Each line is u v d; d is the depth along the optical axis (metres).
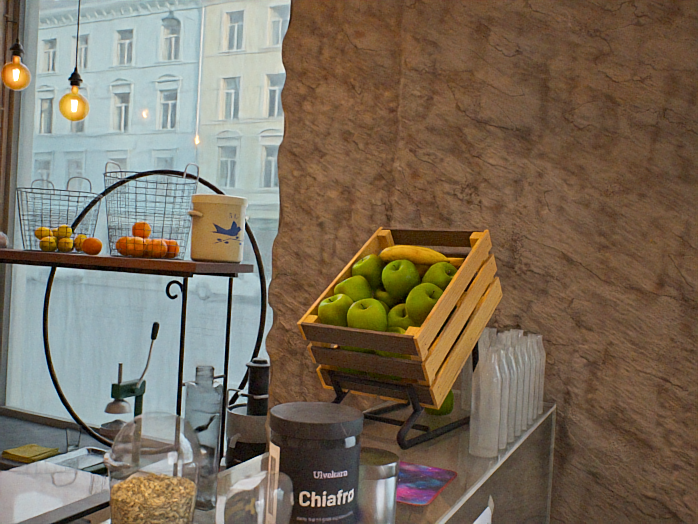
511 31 1.848
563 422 1.775
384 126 2.035
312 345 1.375
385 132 2.033
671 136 1.673
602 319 1.736
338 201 2.102
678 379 1.665
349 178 2.088
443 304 1.276
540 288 1.808
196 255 2.490
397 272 1.362
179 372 2.377
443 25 1.933
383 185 2.047
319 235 2.117
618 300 1.720
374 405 2.041
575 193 1.775
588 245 1.753
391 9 2.027
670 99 1.676
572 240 1.771
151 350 2.746
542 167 1.820
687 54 1.660
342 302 1.333
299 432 0.737
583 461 1.751
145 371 2.722
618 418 1.722
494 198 1.865
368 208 2.053
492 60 1.870
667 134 1.677
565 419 1.772
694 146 1.650
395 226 1.990
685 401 1.651
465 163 1.909
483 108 1.880
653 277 1.686
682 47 1.665
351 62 2.073
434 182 1.947
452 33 1.921
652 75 1.694
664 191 1.678
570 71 1.791
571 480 1.763
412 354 1.226
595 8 1.761
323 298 1.402
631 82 1.714
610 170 1.738
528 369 1.827
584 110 1.765
